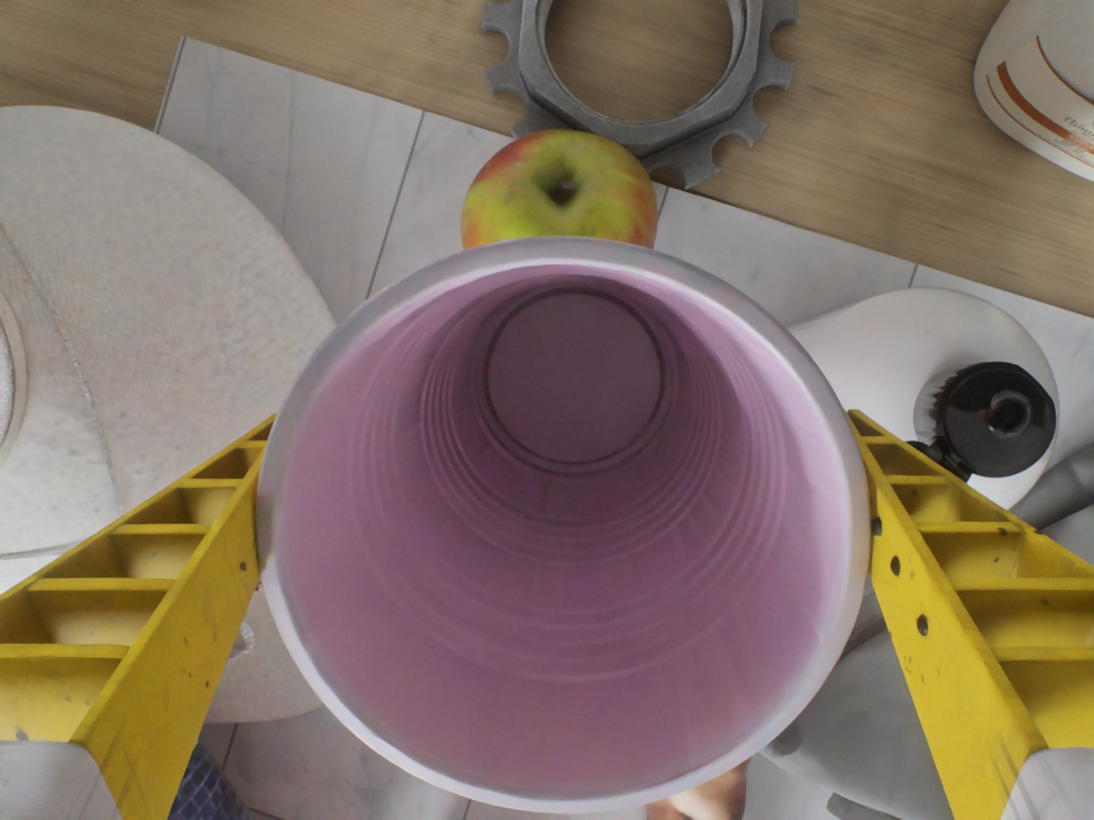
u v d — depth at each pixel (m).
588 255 0.117
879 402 0.229
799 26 0.362
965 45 0.359
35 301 0.284
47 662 0.097
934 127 0.361
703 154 0.358
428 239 0.372
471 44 0.369
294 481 0.132
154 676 0.099
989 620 0.106
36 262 0.290
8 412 0.275
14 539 0.301
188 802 0.321
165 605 0.104
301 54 0.373
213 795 0.334
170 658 0.103
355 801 0.383
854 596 0.128
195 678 0.110
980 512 0.121
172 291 0.320
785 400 0.140
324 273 0.375
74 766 0.084
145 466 0.312
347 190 0.373
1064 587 0.103
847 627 0.129
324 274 0.375
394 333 0.144
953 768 0.099
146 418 0.309
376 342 0.136
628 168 0.315
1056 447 0.362
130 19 0.376
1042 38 0.301
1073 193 0.359
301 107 0.372
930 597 0.106
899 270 0.363
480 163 0.369
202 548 0.114
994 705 0.089
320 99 0.372
